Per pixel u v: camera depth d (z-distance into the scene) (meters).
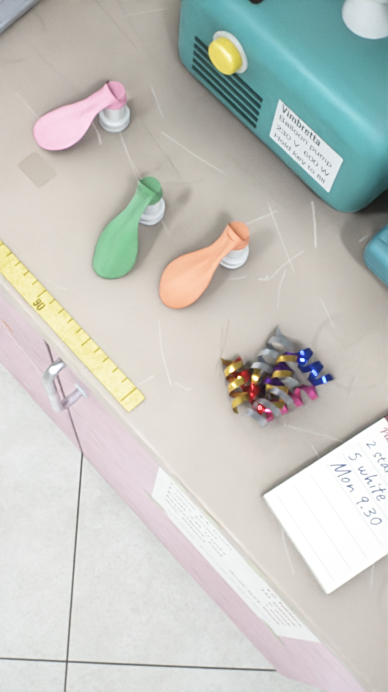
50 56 0.741
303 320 0.682
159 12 0.759
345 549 0.623
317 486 0.635
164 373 0.664
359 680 0.619
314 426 0.657
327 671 0.903
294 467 0.648
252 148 0.724
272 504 0.630
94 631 1.458
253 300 0.685
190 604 1.479
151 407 0.656
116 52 0.745
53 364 0.777
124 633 1.460
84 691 1.429
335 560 0.620
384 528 0.629
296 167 0.683
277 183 0.716
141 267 0.688
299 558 0.628
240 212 0.706
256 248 0.698
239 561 0.853
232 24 0.622
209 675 1.446
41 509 1.513
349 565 0.620
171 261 0.691
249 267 0.693
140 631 1.462
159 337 0.672
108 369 0.662
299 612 0.621
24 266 0.684
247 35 0.618
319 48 0.605
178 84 0.739
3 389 1.572
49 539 1.499
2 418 1.557
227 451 0.649
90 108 0.691
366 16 0.598
